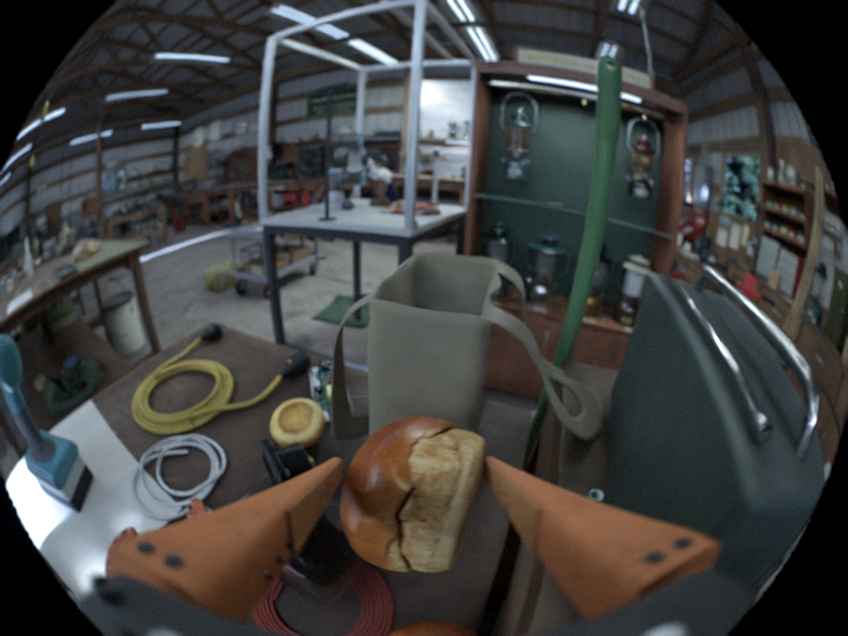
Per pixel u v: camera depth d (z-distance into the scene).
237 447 0.382
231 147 6.513
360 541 0.128
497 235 1.567
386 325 0.253
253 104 5.844
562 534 0.065
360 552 0.132
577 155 1.434
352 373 0.559
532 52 1.055
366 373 0.562
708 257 2.603
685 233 3.075
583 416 0.319
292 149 5.946
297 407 0.411
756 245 1.597
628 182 1.252
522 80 1.302
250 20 3.318
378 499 0.129
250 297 2.875
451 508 0.126
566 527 0.066
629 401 0.254
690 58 2.104
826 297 0.678
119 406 0.394
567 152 1.448
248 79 5.567
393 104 4.989
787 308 0.959
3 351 0.112
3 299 0.629
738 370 0.100
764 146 1.181
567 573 0.057
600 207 0.308
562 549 0.063
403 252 1.253
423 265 0.397
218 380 0.480
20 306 0.568
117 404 0.397
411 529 0.125
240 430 0.411
